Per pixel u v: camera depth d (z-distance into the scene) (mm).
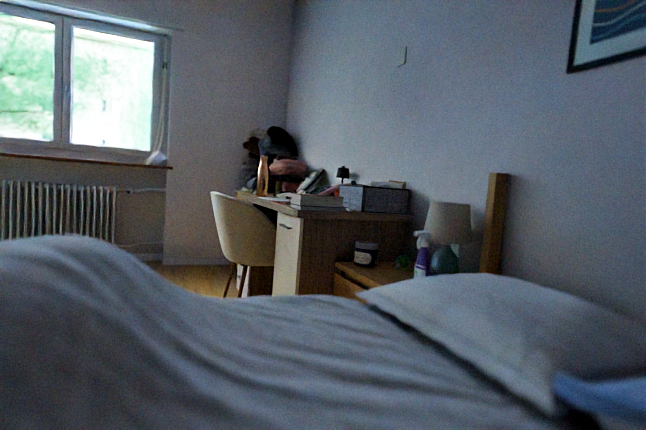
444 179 1841
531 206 1405
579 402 647
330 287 1921
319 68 3415
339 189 2438
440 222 1552
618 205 1142
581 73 1258
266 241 2319
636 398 580
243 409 570
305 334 880
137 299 757
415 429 561
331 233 1894
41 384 494
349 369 725
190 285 3321
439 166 1878
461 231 1537
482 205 1618
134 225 4071
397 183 2118
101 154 3870
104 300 674
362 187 1990
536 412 704
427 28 2010
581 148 1248
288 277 1960
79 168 3850
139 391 540
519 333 821
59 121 3704
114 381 535
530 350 774
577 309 907
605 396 608
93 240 914
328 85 3209
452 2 1842
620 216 1136
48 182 3773
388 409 606
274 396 617
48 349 532
